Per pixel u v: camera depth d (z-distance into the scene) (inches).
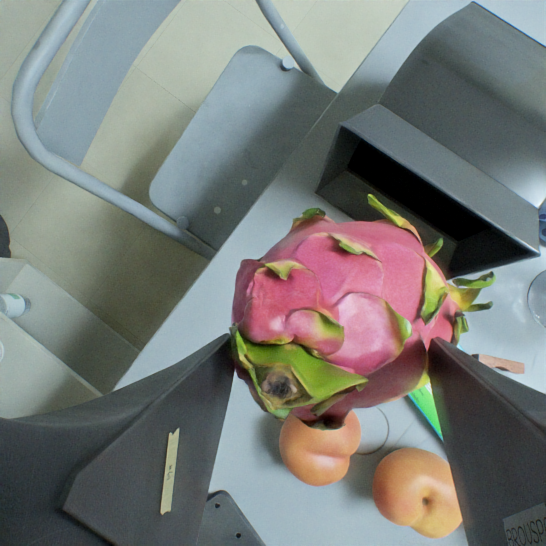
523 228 13.21
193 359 4.61
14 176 51.33
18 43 51.69
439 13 20.24
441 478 17.12
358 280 5.24
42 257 50.92
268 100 31.90
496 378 3.92
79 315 47.01
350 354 5.04
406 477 17.08
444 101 13.99
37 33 51.60
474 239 17.84
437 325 6.07
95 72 23.16
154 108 50.66
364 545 19.84
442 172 13.41
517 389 3.64
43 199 51.08
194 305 20.50
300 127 31.73
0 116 51.59
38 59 19.25
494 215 13.17
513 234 12.97
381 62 20.32
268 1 27.14
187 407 4.18
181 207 32.04
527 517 3.07
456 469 4.67
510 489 3.37
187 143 32.13
